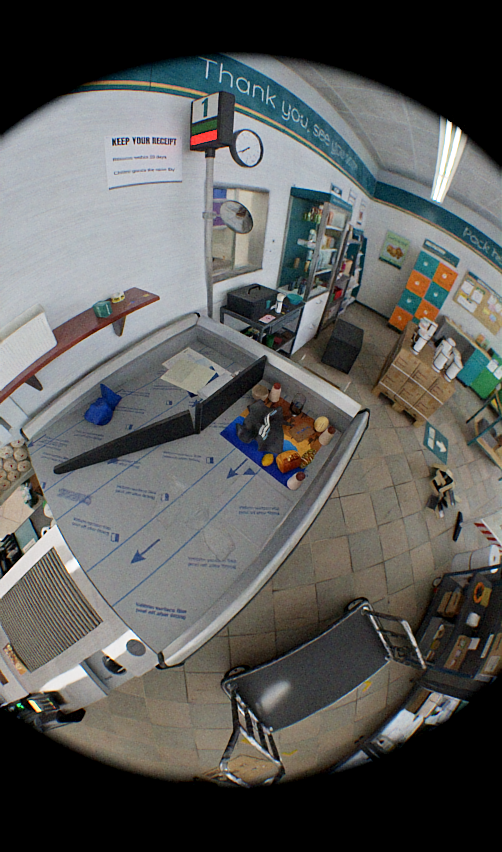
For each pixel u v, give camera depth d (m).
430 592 1.023
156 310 1.187
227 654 0.916
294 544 0.638
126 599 0.510
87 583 0.507
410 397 1.960
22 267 0.447
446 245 1.744
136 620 0.467
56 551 0.548
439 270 1.987
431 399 1.752
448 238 1.618
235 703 0.440
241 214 0.686
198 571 0.634
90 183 0.397
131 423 1.010
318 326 2.723
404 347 1.749
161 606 0.523
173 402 1.152
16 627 0.290
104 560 0.582
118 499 0.751
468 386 2.761
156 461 0.901
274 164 0.839
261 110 0.371
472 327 2.263
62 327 0.748
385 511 1.540
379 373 2.593
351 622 0.840
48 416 0.869
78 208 0.455
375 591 1.143
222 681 0.639
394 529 1.437
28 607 0.373
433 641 0.593
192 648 0.400
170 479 0.858
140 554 0.632
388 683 0.548
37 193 0.268
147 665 0.363
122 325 0.929
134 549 0.639
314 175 1.108
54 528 0.598
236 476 0.921
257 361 1.098
